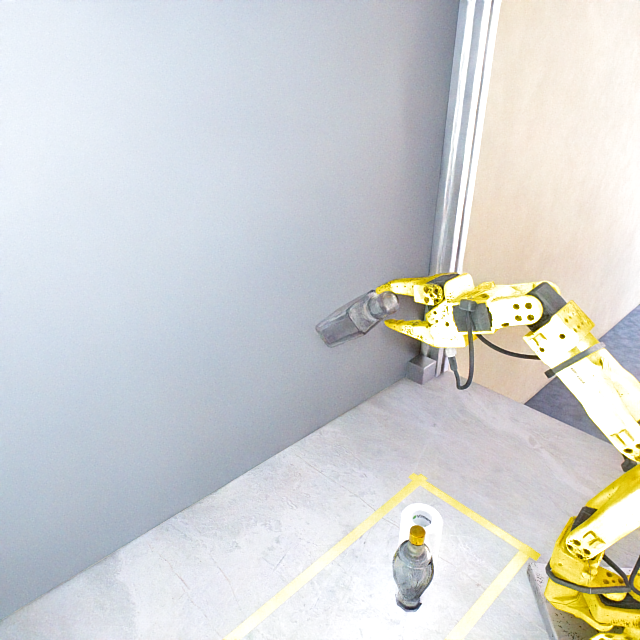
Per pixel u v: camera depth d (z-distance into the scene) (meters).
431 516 0.558
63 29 0.396
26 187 0.414
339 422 0.824
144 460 0.588
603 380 0.401
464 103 0.746
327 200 0.656
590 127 1.779
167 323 0.549
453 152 0.790
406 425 0.819
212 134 0.513
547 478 0.716
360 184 0.690
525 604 0.548
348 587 0.564
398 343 0.891
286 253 0.637
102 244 0.472
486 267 1.571
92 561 0.584
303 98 0.577
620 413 0.389
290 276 0.655
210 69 0.490
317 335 0.731
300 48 0.552
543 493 0.691
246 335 0.635
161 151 0.482
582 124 1.724
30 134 0.404
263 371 0.677
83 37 0.407
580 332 0.409
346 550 0.607
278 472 0.722
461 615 0.536
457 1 0.705
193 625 0.524
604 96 1.777
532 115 1.460
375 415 0.842
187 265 0.543
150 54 0.447
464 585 0.567
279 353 0.688
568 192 1.832
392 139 0.705
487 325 0.433
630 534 0.631
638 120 2.102
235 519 0.647
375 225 0.740
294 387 0.733
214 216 0.546
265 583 0.567
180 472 0.633
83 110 0.425
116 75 0.433
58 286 0.457
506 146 1.414
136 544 0.612
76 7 0.397
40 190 0.422
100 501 0.564
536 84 1.419
